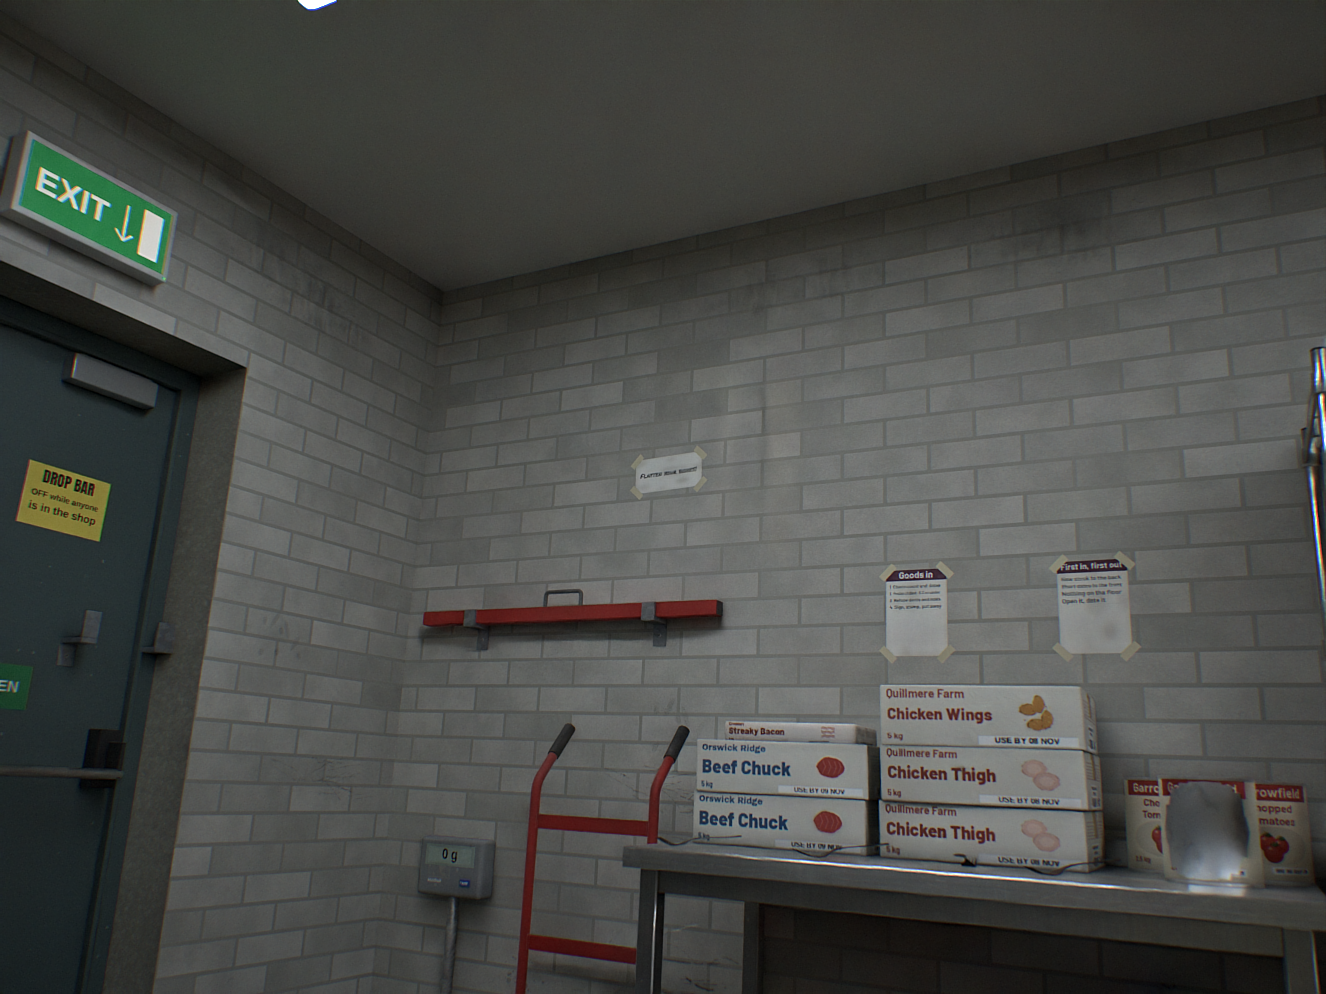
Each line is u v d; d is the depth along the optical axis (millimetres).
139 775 2662
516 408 3322
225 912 2652
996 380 2608
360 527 3169
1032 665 2408
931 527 2597
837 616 2657
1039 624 2422
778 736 2331
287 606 2902
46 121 2403
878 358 2773
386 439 3297
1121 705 2301
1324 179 2360
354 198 3036
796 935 2515
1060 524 2453
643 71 2433
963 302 2698
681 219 3067
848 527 2700
